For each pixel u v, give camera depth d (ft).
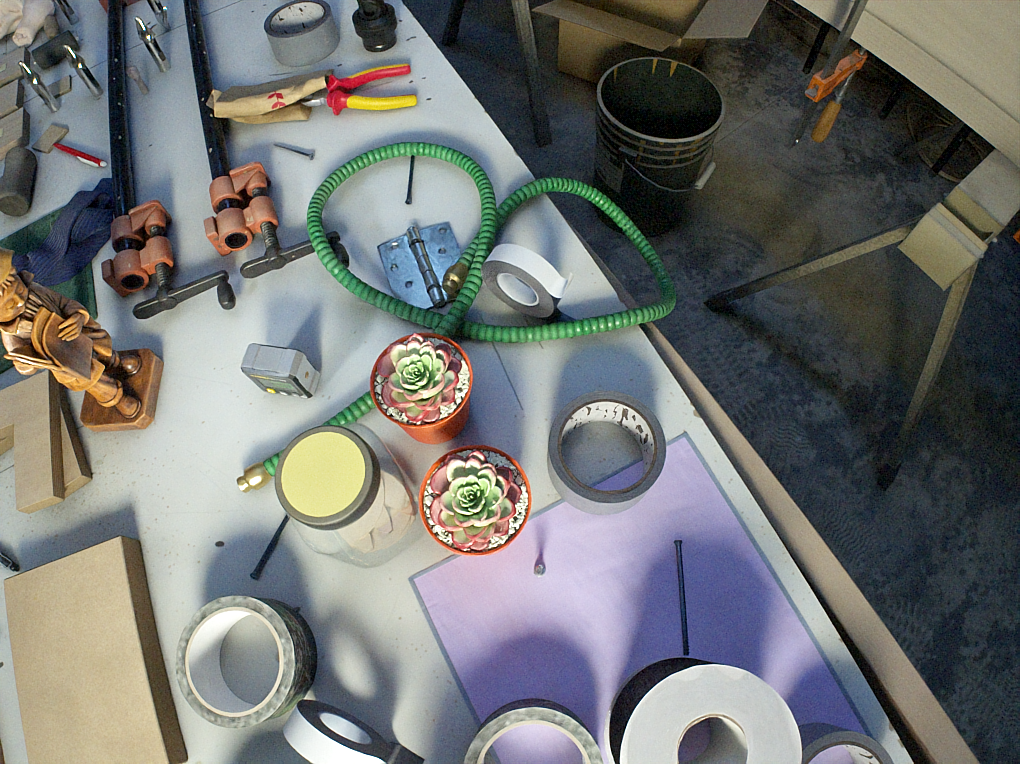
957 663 3.528
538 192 2.149
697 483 1.732
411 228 2.096
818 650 1.517
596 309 1.988
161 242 2.035
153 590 1.625
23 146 2.473
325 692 1.511
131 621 1.489
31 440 1.700
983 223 2.349
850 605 1.622
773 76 5.962
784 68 6.025
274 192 2.248
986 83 2.335
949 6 2.259
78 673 1.422
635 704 1.272
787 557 1.633
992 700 3.395
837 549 3.921
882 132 5.616
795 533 1.721
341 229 2.157
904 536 3.932
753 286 4.167
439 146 2.219
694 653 1.533
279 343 1.964
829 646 1.522
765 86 5.889
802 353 4.564
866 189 5.279
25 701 1.380
